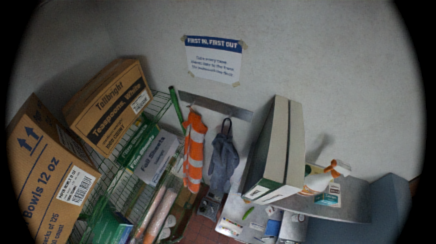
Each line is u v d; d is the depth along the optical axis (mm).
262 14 234
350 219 315
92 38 385
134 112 471
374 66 151
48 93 252
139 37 416
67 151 206
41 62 183
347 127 309
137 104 476
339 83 245
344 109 280
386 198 233
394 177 232
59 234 138
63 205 179
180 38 368
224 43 329
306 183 379
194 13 291
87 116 274
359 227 331
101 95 307
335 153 412
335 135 358
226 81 426
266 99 410
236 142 680
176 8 292
